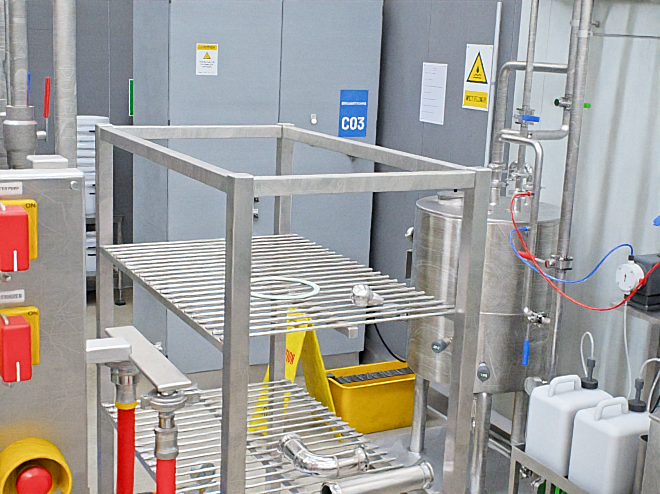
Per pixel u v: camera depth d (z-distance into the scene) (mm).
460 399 1556
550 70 3865
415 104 4978
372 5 5035
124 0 6601
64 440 1111
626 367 3769
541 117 4120
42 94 6477
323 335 5326
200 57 4655
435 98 4811
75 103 1274
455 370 1558
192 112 4695
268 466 1744
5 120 1897
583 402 3104
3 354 993
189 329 4934
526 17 4167
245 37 4742
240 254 1315
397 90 5124
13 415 1077
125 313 6347
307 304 1570
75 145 1285
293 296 1592
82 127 6282
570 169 3277
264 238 2080
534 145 3436
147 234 5073
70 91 1263
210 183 1376
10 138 1886
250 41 4759
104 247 1916
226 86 4749
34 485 1062
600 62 3792
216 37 4672
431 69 4827
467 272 1512
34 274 1054
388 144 5238
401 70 5077
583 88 3220
